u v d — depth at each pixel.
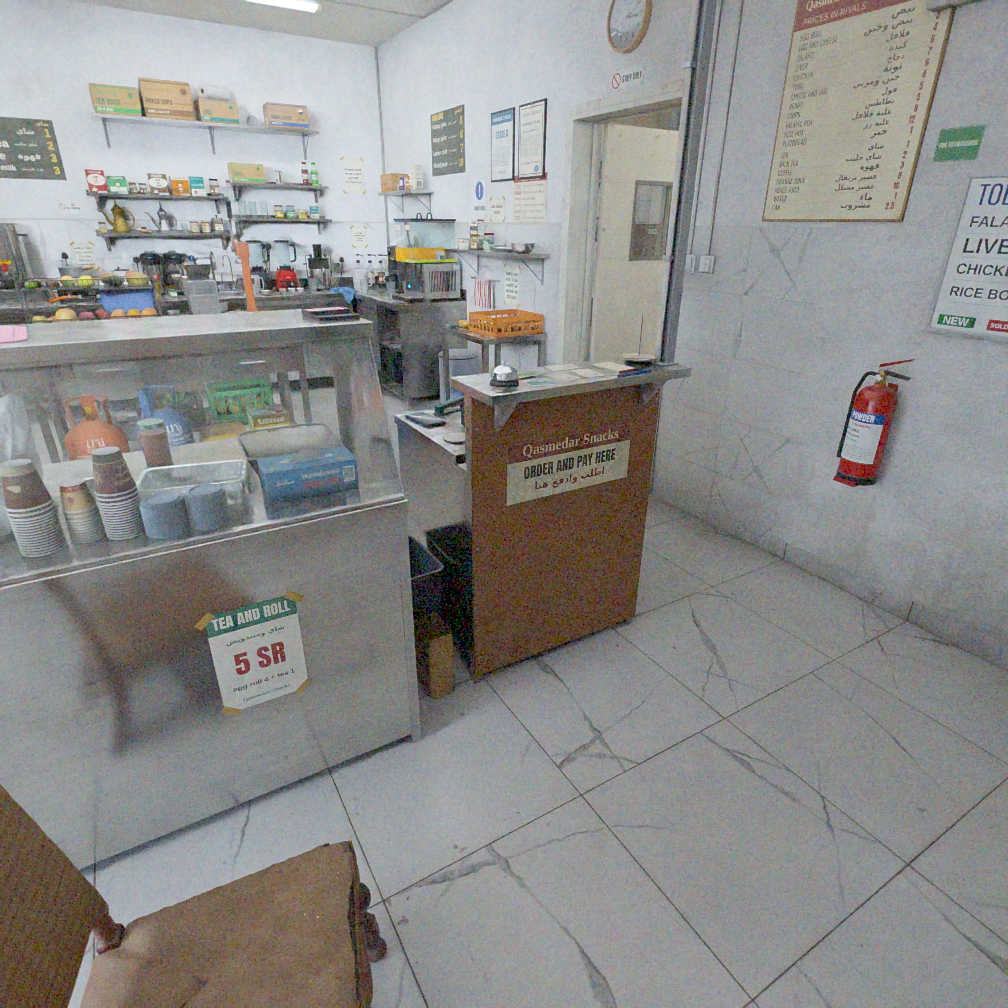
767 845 1.638
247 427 4.929
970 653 2.387
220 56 5.210
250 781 1.685
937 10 2.051
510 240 4.525
